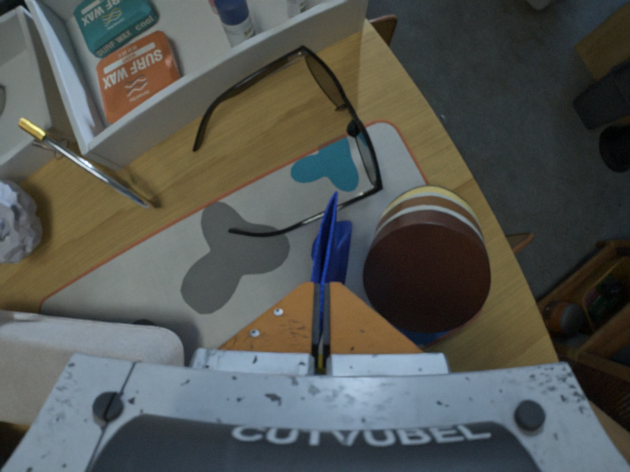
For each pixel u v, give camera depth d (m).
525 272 1.252
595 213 1.256
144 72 0.293
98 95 0.322
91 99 0.318
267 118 0.322
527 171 1.272
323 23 0.282
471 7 1.316
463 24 1.312
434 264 0.219
